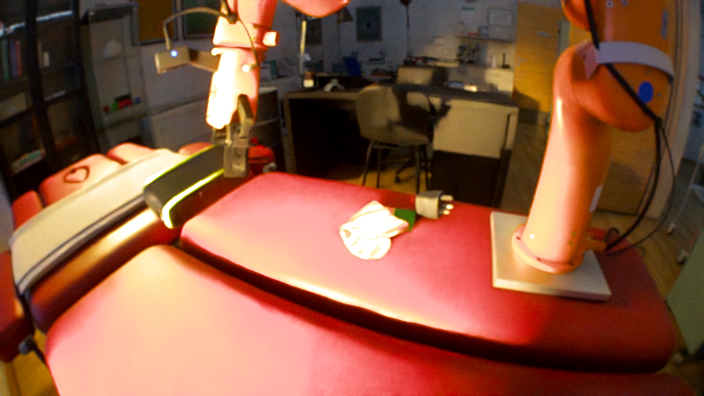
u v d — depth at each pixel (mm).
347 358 267
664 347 202
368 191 608
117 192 588
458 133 1488
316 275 391
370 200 567
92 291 312
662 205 1453
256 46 314
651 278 310
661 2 111
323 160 2270
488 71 3807
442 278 369
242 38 291
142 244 461
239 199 586
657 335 217
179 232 547
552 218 326
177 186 290
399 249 427
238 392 220
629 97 169
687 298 611
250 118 292
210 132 2564
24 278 271
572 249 329
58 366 179
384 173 2310
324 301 374
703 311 485
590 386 195
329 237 459
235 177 351
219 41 291
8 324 183
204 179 310
